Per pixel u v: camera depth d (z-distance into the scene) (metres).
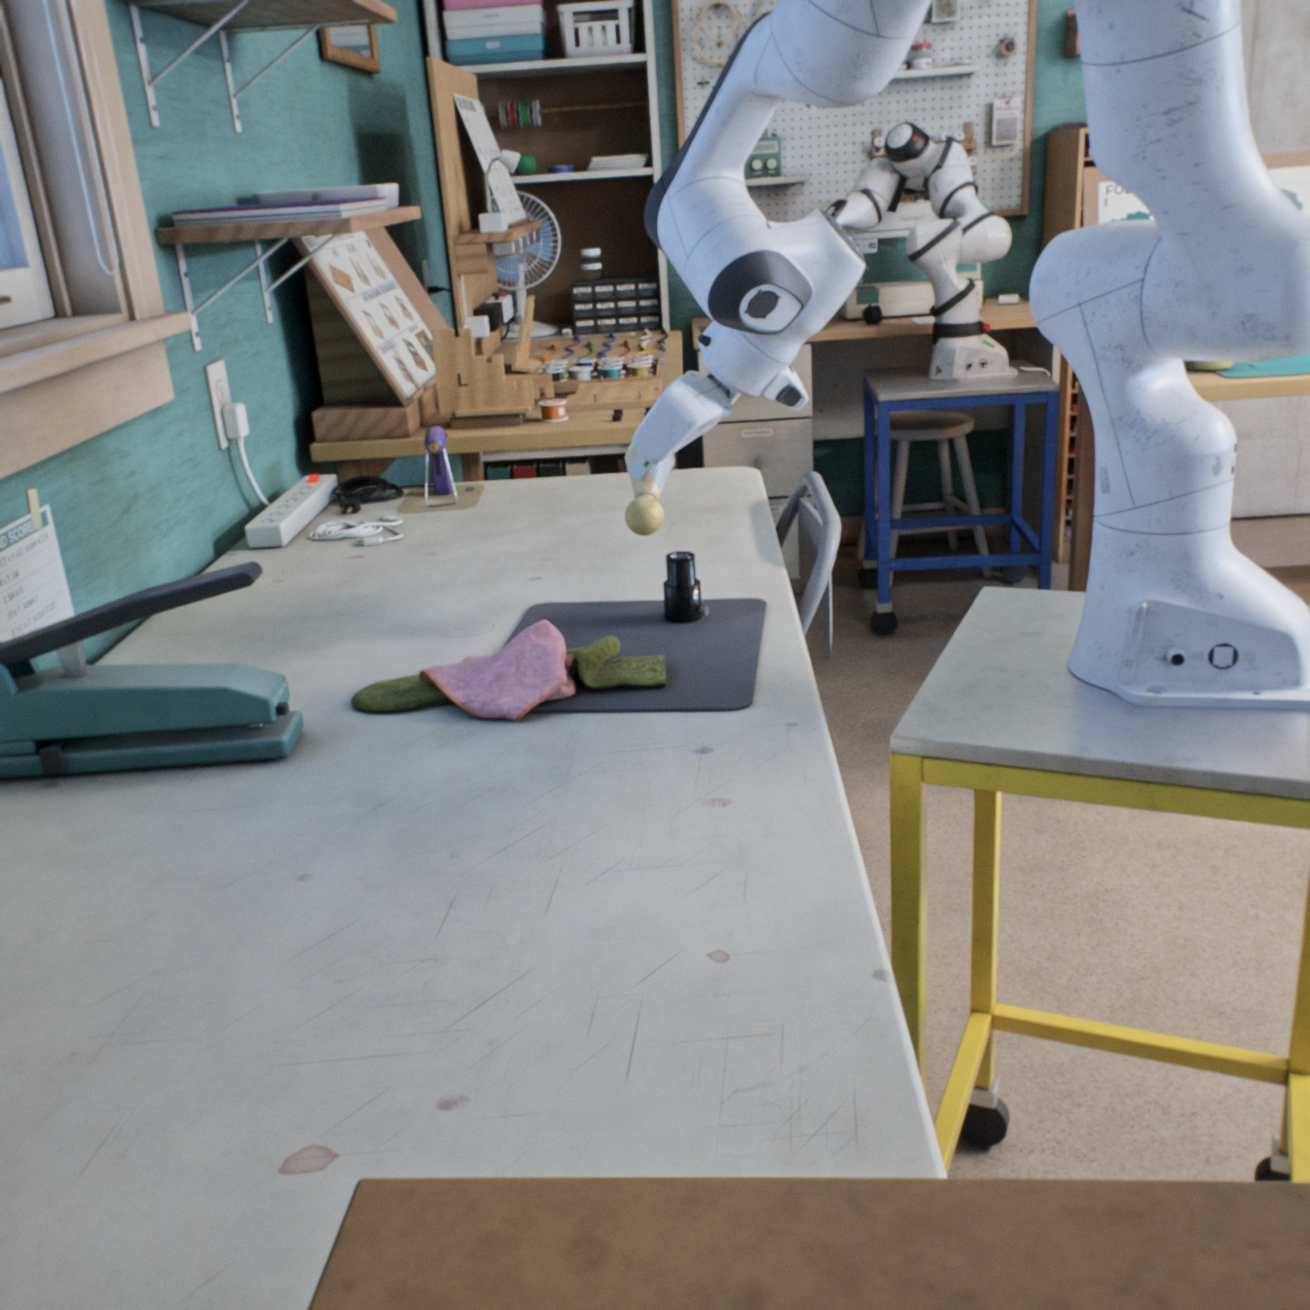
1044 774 1.073
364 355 2.257
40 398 1.346
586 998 0.789
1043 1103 1.774
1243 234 1.005
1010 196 3.964
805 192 3.967
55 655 1.377
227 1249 0.623
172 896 0.937
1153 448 1.103
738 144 1.246
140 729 1.132
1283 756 1.032
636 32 3.830
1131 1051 1.573
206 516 1.815
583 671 1.235
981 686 1.203
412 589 1.604
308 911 0.905
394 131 3.159
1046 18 3.818
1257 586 1.134
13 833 1.048
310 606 1.565
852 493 4.307
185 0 1.657
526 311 2.890
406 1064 0.742
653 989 0.793
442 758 1.129
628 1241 0.158
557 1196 0.166
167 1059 0.761
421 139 3.485
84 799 1.099
